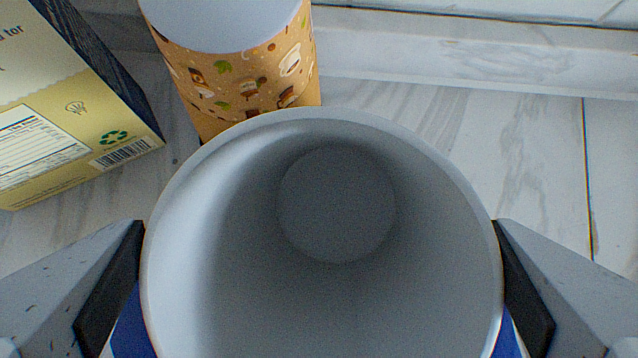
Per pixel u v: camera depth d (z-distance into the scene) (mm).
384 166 186
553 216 303
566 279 83
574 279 83
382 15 279
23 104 200
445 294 125
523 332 89
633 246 299
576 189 308
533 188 307
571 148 314
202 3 151
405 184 164
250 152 123
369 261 196
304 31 168
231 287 143
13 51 171
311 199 203
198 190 112
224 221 144
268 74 167
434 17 279
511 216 302
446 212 120
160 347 104
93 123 239
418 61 302
